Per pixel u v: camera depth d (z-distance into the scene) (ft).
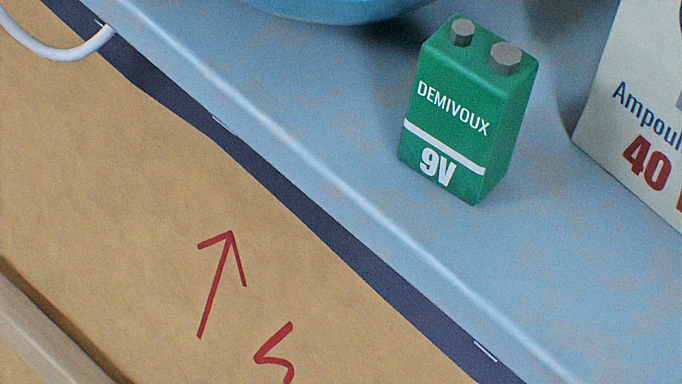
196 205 2.554
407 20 1.654
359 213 1.522
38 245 2.883
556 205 1.538
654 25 1.435
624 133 1.528
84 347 2.912
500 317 1.459
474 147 1.470
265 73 1.590
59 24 2.604
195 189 2.540
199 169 2.515
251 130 1.578
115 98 2.583
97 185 2.702
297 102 1.574
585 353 1.445
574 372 1.432
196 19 1.621
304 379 2.545
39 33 2.647
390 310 2.358
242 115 1.576
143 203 2.640
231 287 2.575
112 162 2.652
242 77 1.584
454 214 1.517
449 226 1.508
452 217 1.515
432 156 1.510
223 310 2.611
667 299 1.490
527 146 1.576
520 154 1.569
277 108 1.566
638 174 1.538
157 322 2.740
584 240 1.518
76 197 2.753
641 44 1.457
